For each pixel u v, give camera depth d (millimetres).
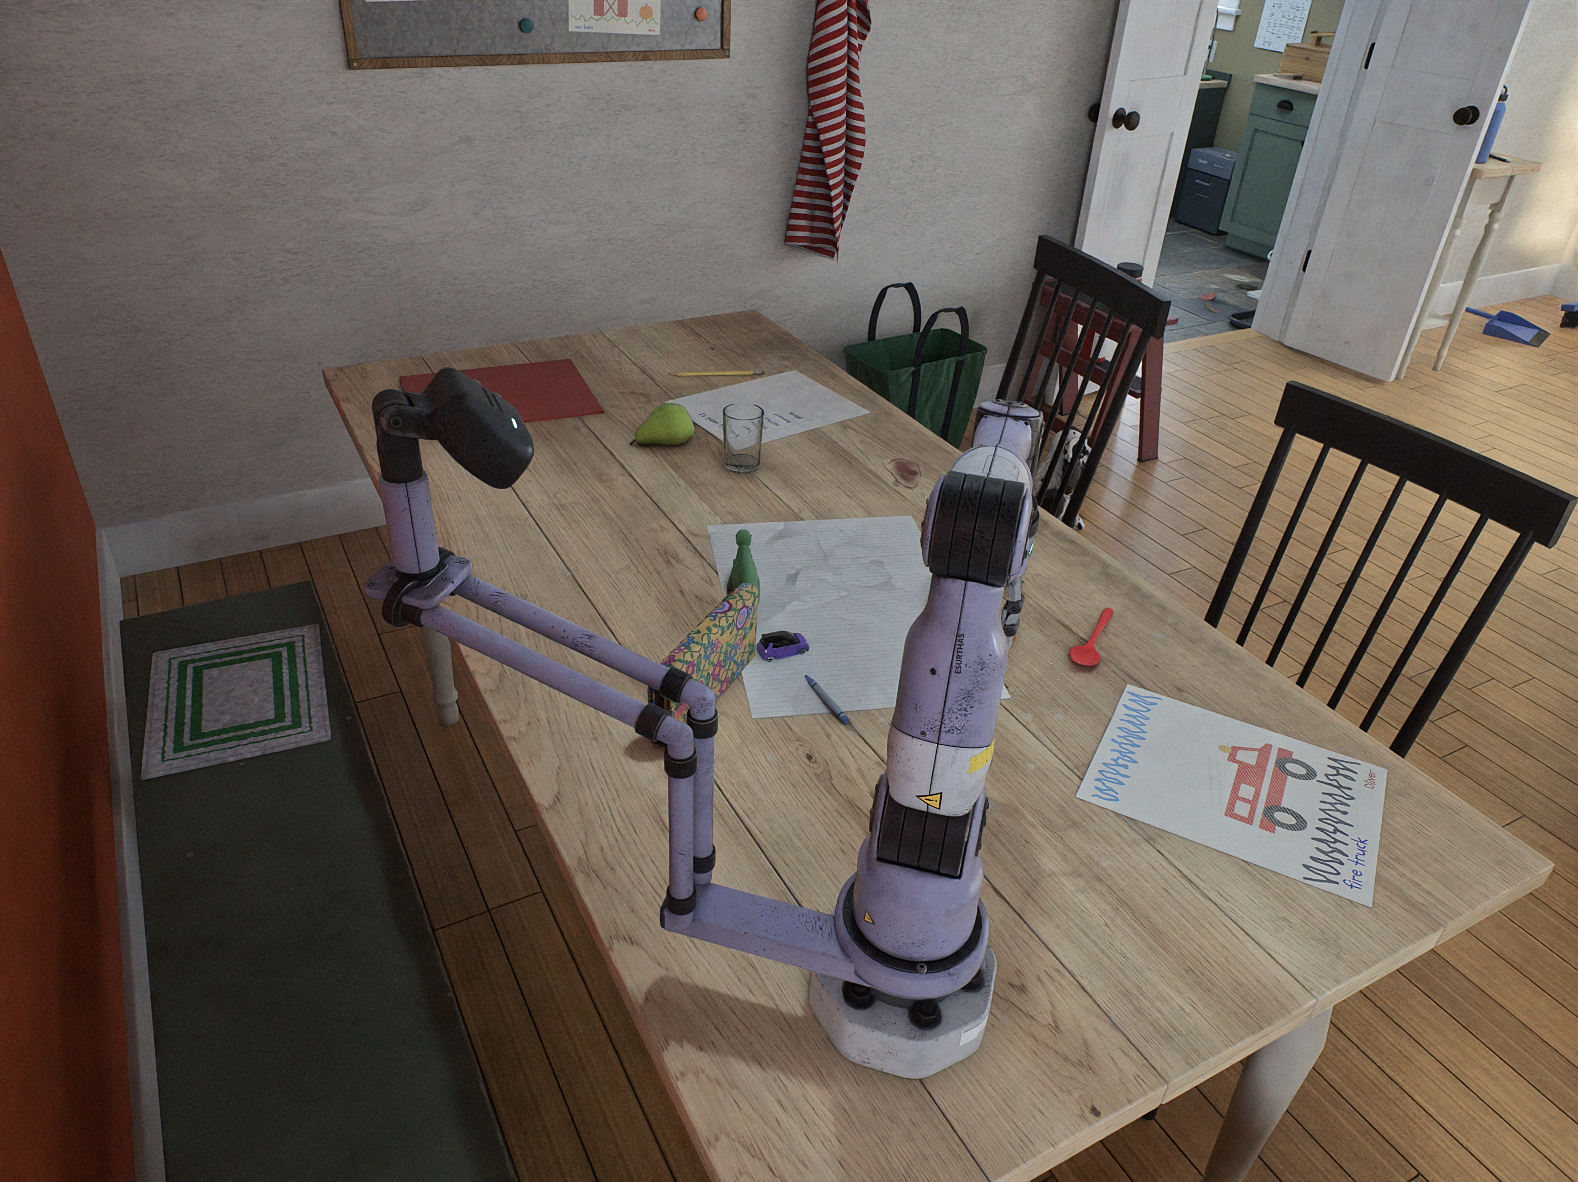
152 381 2544
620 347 2093
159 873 1383
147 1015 1631
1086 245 3531
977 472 704
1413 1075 1732
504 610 826
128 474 2621
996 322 3684
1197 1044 892
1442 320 4201
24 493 1832
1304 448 3657
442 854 2020
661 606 1378
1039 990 929
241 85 2339
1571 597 2947
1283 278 4429
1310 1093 1698
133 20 2198
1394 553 3101
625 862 1026
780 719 1207
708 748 813
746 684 1254
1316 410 1605
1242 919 1003
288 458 2783
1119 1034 897
